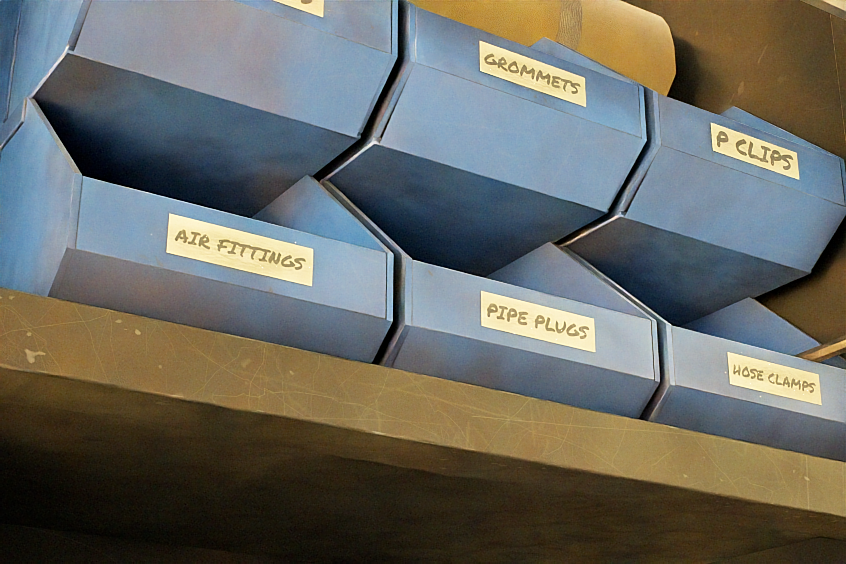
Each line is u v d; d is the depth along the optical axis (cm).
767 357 70.5
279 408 52.2
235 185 69.2
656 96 72.1
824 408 71.6
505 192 69.8
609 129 69.5
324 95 63.0
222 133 64.3
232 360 51.7
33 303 48.3
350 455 56.9
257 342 52.5
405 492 69.1
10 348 47.3
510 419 57.9
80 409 51.3
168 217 54.5
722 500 63.7
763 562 81.4
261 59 61.1
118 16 58.0
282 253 56.8
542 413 58.9
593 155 69.9
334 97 63.3
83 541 77.7
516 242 75.4
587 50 85.1
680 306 83.9
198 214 55.3
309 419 52.8
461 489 68.5
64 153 55.0
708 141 73.2
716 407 68.1
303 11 61.4
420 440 55.2
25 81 62.6
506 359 61.9
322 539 78.9
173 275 53.9
